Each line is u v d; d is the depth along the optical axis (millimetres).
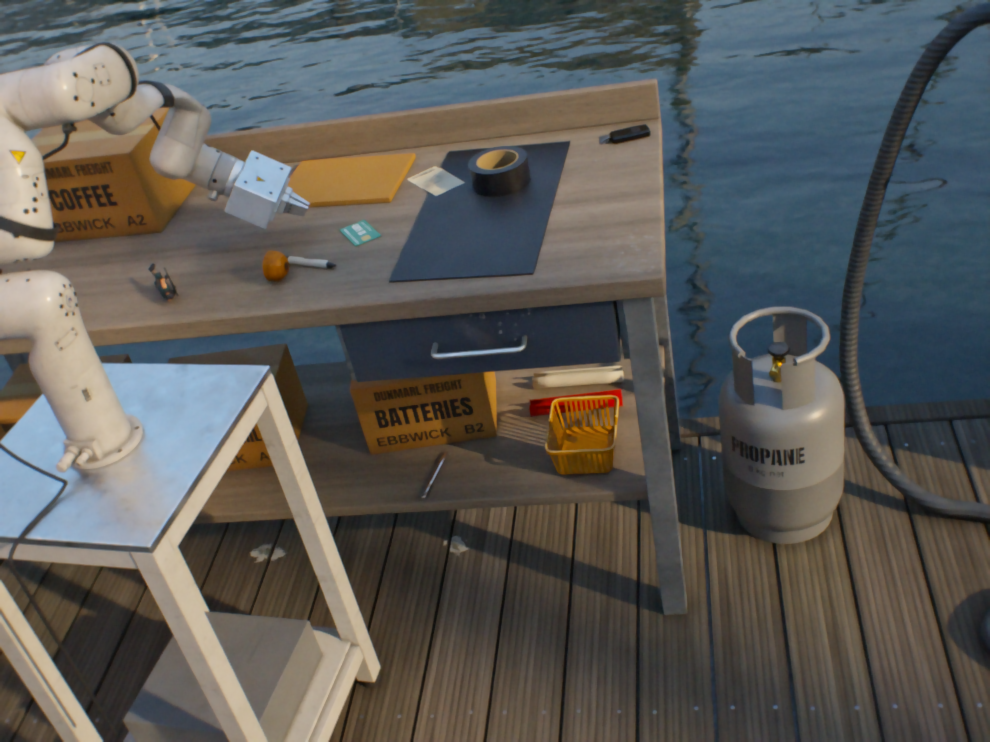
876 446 2442
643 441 2046
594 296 1836
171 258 2160
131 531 1580
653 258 1848
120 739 2319
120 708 2386
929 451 2574
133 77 1678
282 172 2076
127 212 2241
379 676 2320
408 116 2329
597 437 2314
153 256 2180
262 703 2009
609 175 2113
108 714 2379
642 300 1860
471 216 2072
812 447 2241
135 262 2173
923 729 2014
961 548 2330
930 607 2225
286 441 1922
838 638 2204
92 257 2224
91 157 2174
